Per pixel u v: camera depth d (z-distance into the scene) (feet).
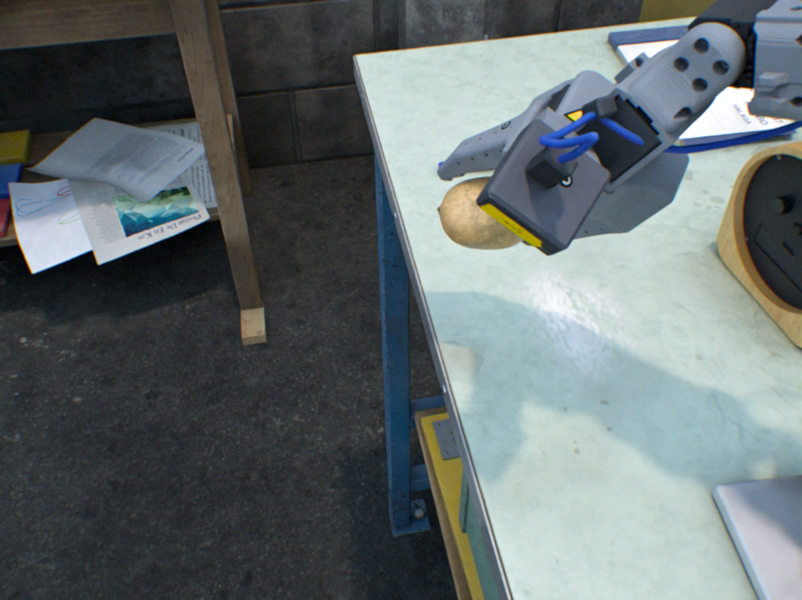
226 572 3.971
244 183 5.957
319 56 5.691
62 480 4.351
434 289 1.656
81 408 4.683
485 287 1.658
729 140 1.024
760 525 1.244
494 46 2.345
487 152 1.268
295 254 5.577
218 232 5.751
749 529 1.239
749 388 1.466
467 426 1.416
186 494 4.277
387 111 2.120
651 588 1.209
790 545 1.220
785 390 1.462
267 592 3.897
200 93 4.033
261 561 4.007
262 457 4.427
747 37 0.907
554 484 1.334
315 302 5.249
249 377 4.821
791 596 1.166
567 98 1.143
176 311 5.213
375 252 5.579
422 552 4.025
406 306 2.923
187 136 5.333
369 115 2.116
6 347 5.020
